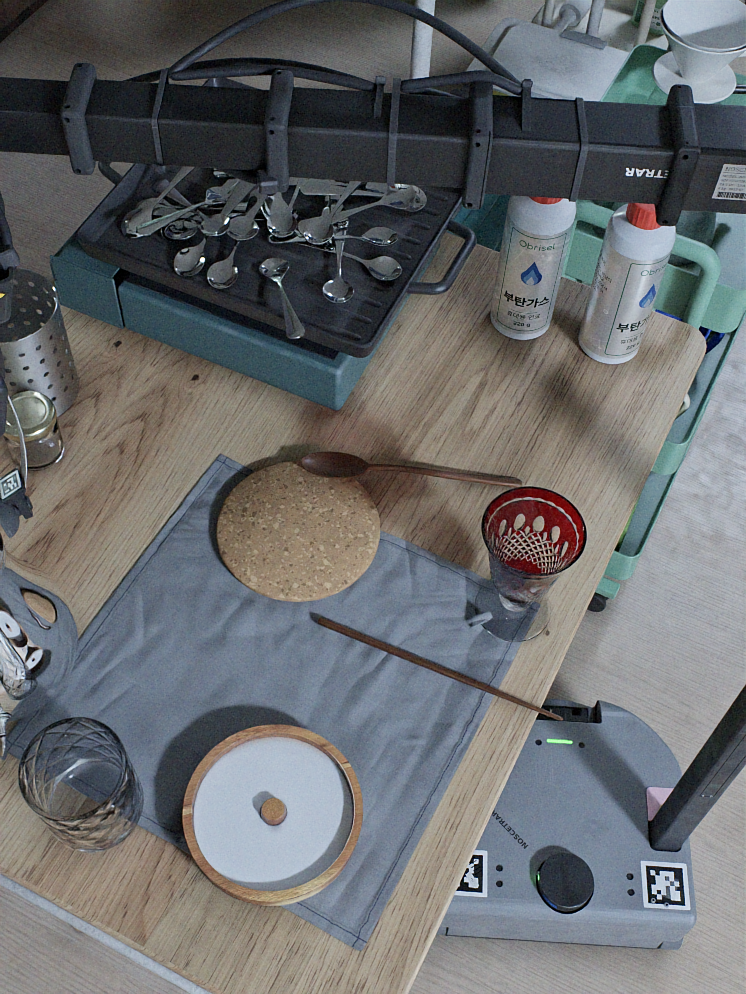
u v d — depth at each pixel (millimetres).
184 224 1211
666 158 680
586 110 692
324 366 1193
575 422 1261
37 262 2346
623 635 1932
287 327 1123
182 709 1066
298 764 1025
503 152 682
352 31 2785
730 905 1699
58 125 691
